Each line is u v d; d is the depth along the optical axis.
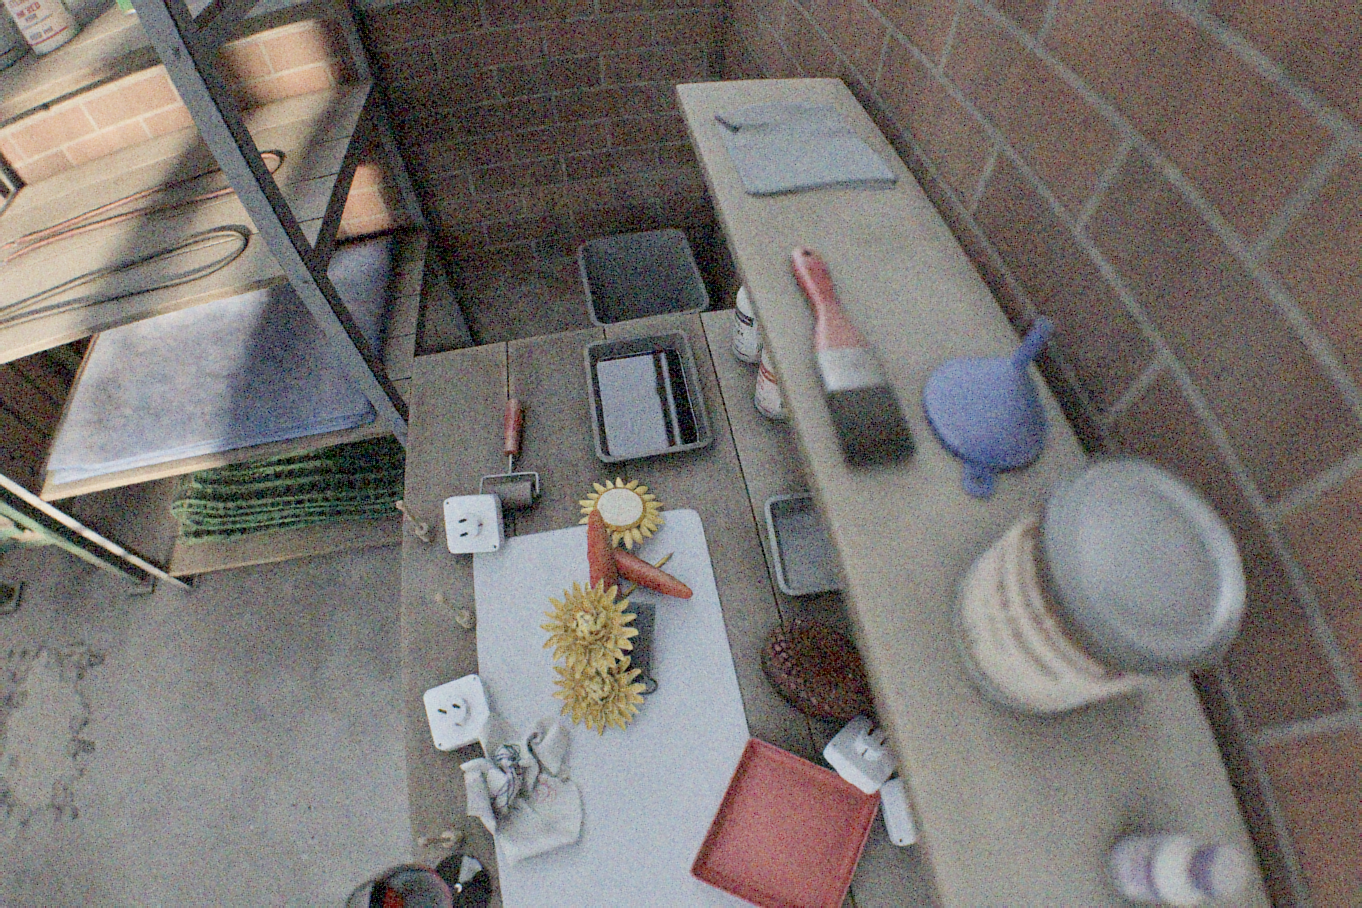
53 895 1.050
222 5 0.550
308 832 1.260
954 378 0.424
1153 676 0.235
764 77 1.014
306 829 1.263
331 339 0.912
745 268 0.513
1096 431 0.416
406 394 1.201
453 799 0.673
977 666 0.333
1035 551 0.270
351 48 1.045
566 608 0.727
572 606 0.720
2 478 0.936
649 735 0.725
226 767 1.317
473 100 1.230
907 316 0.490
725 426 0.967
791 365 0.458
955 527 0.392
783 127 0.618
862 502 0.400
